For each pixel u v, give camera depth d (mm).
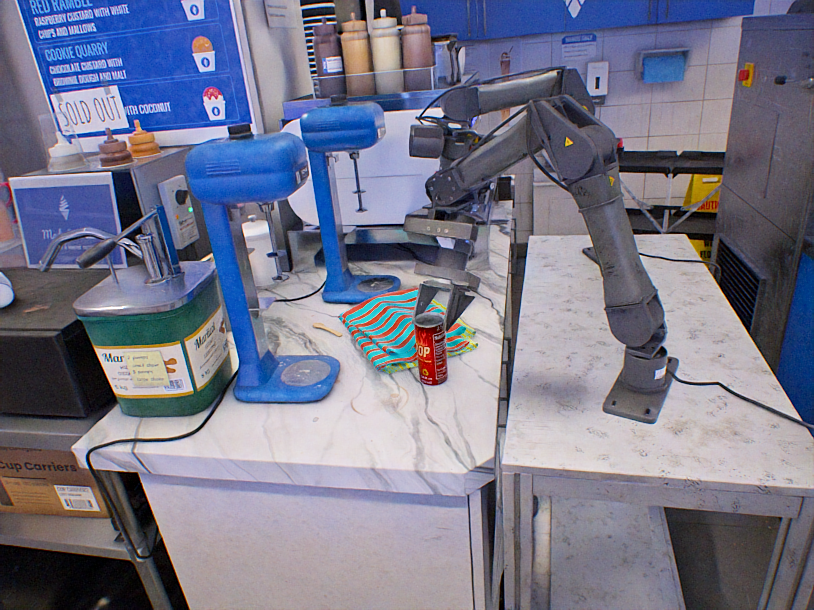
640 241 1468
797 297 1585
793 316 1609
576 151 772
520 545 821
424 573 928
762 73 1837
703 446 753
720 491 704
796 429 765
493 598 1080
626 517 1524
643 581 1343
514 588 862
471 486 814
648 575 1357
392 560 929
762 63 1835
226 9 1316
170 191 1357
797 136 1602
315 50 1359
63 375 993
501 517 987
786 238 1678
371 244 1741
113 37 1395
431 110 1339
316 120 1185
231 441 909
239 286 951
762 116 1836
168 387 954
